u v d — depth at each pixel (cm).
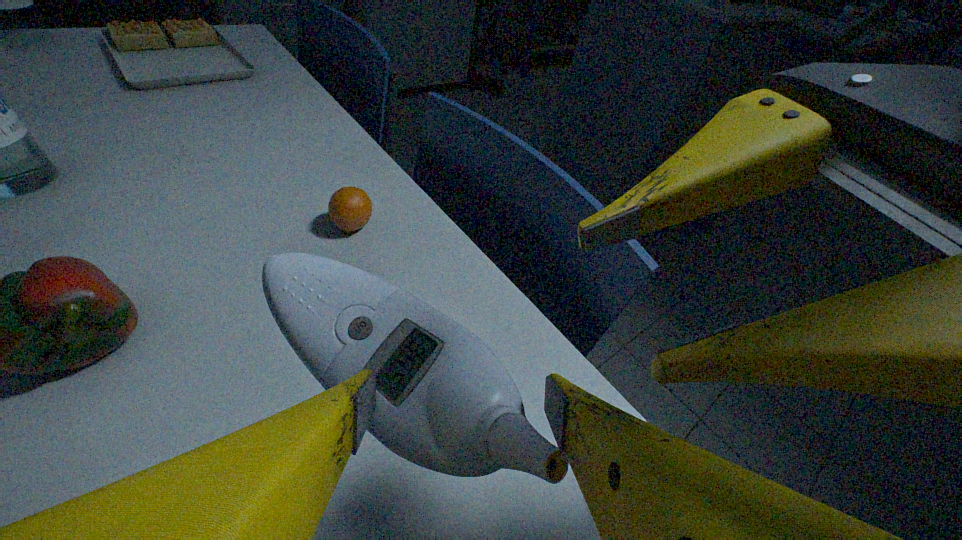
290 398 29.3
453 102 52.5
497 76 299.3
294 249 40.4
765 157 12.4
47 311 24.5
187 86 62.4
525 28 348.8
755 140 12.6
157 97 58.4
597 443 7.5
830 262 183.2
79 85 57.5
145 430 26.3
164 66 65.6
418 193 50.9
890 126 11.1
